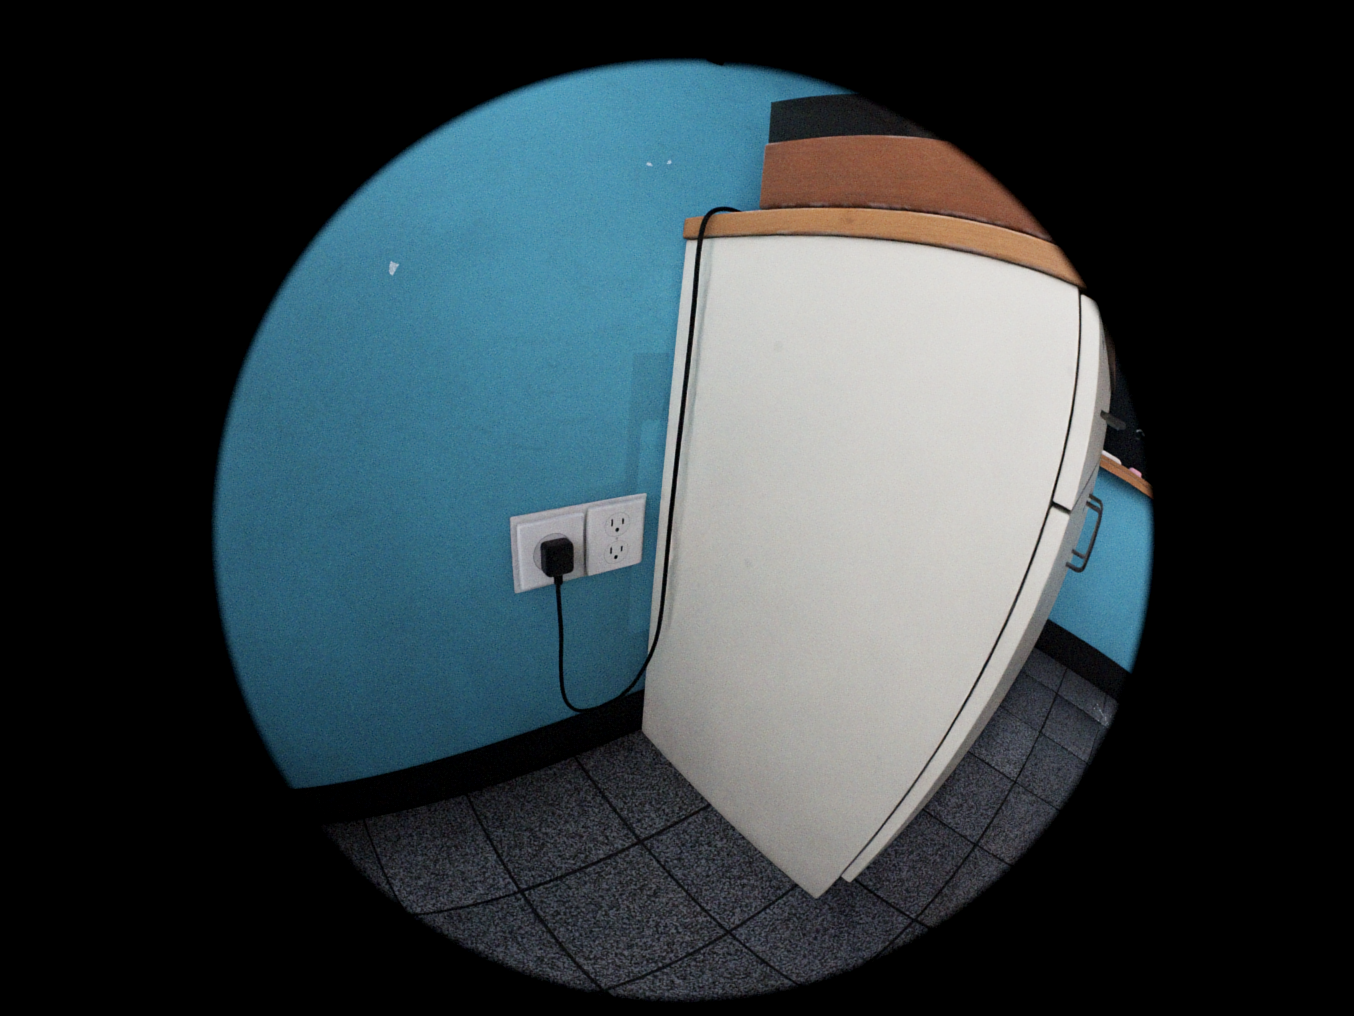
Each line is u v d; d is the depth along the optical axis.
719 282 0.478
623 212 0.450
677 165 0.454
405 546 0.459
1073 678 0.972
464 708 0.584
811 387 0.418
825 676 0.467
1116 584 0.871
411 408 0.410
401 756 0.541
